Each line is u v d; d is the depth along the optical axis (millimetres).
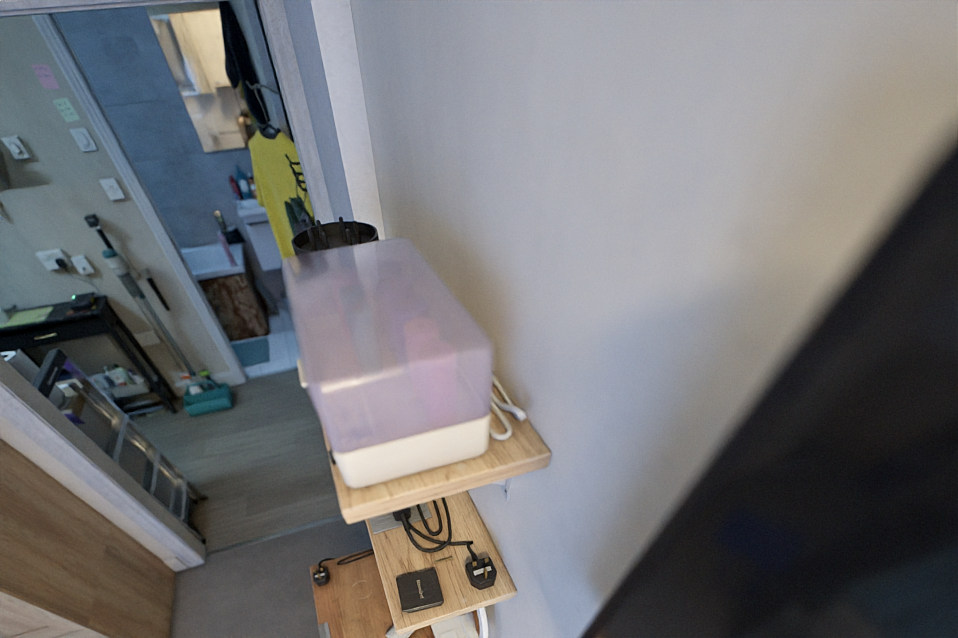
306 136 1057
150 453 2140
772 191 142
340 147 659
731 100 145
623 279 221
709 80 150
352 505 338
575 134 223
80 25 2601
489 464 360
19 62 1847
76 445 1531
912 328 70
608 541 319
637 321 220
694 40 151
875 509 83
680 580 148
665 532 149
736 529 117
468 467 359
